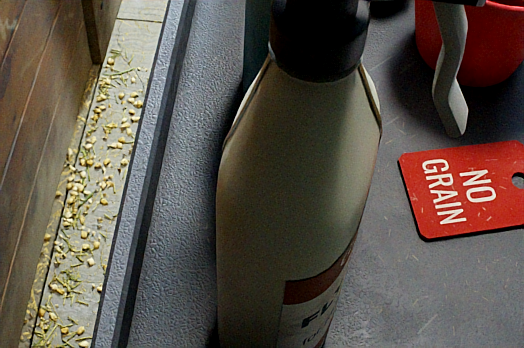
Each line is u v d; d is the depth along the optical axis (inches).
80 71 59.17
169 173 20.37
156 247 19.25
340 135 11.82
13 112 45.17
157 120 19.54
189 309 18.44
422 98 21.98
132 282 17.74
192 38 22.79
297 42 10.59
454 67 10.62
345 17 10.48
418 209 19.94
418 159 20.74
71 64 56.41
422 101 21.92
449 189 20.29
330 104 11.51
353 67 11.32
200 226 19.60
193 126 21.17
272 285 13.44
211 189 20.17
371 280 19.00
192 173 20.40
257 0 17.21
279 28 10.68
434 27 20.87
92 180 57.07
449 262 19.33
